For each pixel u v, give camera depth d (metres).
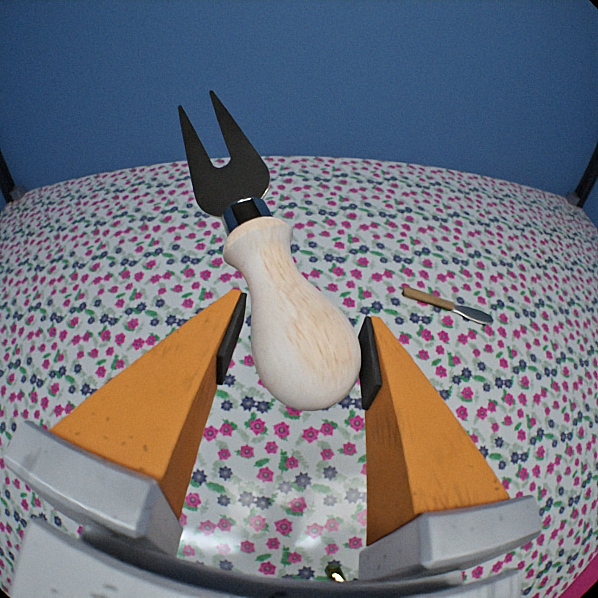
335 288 0.456
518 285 0.473
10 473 0.241
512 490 0.268
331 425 0.337
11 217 0.584
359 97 0.565
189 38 0.435
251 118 0.604
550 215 0.635
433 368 0.381
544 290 0.469
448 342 0.404
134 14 0.359
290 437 0.328
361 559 0.054
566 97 0.447
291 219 0.546
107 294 0.438
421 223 0.556
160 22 0.391
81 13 0.309
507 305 0.445
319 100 0.574
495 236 0.551
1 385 0.321
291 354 0.086
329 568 0.230
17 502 0.217
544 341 0.402
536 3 0.259
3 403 0.304
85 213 0.566
